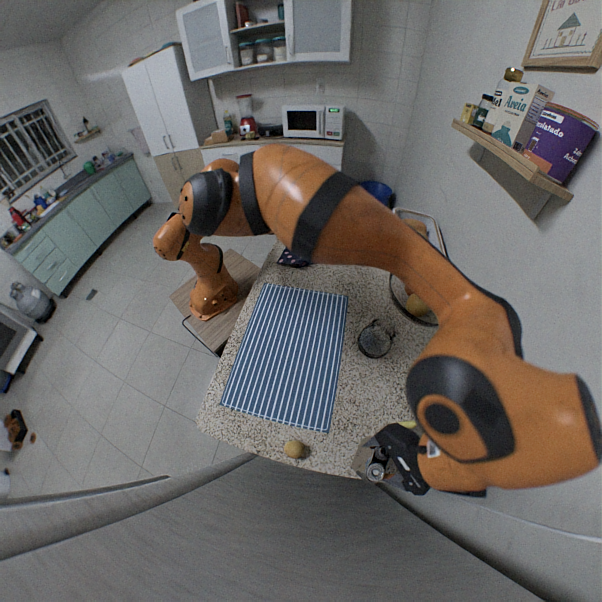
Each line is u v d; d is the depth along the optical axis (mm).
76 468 768
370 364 515
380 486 730
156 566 89
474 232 532
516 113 208
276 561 154
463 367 116
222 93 1402
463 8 298
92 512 110
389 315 597
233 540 179
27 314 1272
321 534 244
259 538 200
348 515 342
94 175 1681
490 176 431
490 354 114
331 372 509
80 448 859
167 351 1341
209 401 472
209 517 218
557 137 145
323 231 190
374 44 872
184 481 311
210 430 429
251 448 407
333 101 1332
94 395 1108
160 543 122
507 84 267
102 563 62
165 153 1672
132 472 836
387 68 995
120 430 986
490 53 281
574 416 57
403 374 491
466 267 570
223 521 221
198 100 1329
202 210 252
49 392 1065
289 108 1183
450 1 349
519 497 165
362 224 190
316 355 537
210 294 722
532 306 283
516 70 177
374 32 797
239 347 558
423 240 212
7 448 620
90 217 1790
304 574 135
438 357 135
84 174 1796
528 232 302
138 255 2011
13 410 844
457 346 132
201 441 998
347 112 1383
